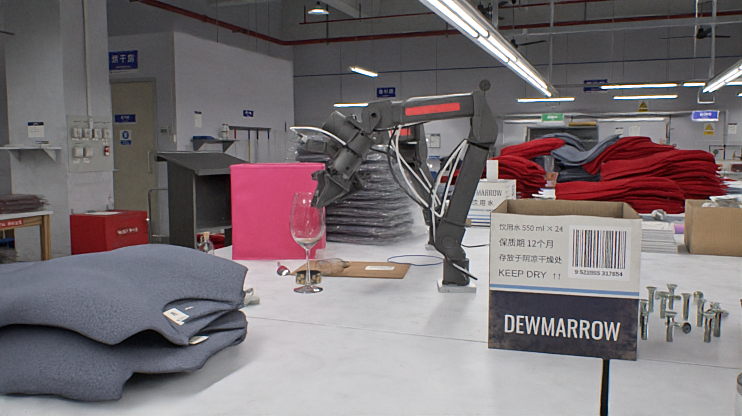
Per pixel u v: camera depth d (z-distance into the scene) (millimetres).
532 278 1011
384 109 1434
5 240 7694
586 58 13589
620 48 13330
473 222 2609
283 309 1299
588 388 868
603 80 13503
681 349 1034
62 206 6127
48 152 6011
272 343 1073
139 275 1019
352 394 849
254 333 1131
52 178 6142
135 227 6275
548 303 1007
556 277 1000
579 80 13679
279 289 1484
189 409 800
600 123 13604
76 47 6123
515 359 989
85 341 850
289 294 1433
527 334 1022
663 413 784
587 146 11167
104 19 6447
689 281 1560
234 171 1850
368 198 2145
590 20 12750
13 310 859
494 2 4423
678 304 1331
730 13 11845
